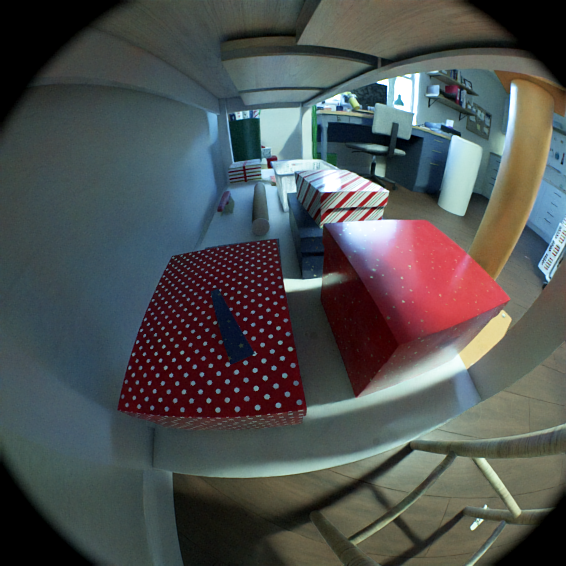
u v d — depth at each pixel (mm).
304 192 428
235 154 1456
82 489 81
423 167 1601
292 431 227
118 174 311
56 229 163
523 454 71
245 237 588
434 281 187
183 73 370
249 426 211
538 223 1408
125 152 317
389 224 282
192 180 822
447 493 233
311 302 391
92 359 230
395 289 181
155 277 506
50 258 155
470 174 1135
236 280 282
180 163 669
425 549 126
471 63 88
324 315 367
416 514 218
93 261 262
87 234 242
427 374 266
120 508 123
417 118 1680
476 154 988
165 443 201
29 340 104
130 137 319
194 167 839
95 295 265
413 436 202
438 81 1219
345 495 295
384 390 259
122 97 225
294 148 1975
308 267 416
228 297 259
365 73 337
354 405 248
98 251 276
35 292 125
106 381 251
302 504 286
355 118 1259
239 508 274
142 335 214
